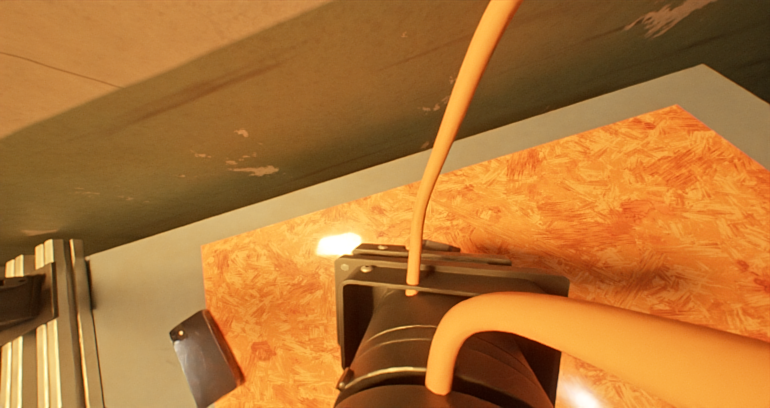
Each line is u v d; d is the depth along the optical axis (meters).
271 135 0.287
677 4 0.245
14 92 0.163
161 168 0.295
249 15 0.153
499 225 0.276
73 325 0.346
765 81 0.601
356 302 0.103
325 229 0.326
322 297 0.294
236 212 0.374
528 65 0.282
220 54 0.174
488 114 0.381
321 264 0.309
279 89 0.220
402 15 0.180
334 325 0.279
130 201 0.358
